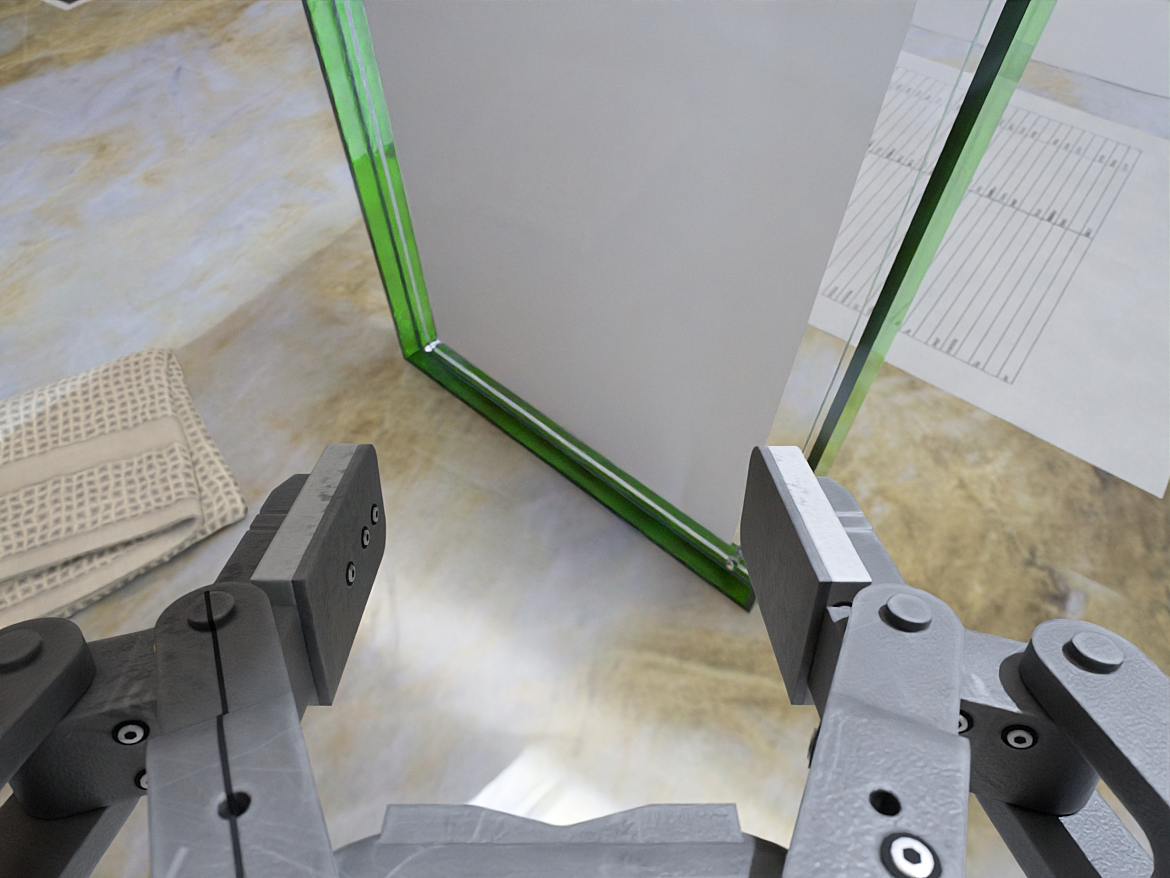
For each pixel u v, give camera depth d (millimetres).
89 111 613
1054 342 459
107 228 524
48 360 451
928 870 53
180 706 72
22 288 489
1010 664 85
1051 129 596
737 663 342
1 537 358
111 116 609
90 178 559
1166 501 392
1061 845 81
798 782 312
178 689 74
